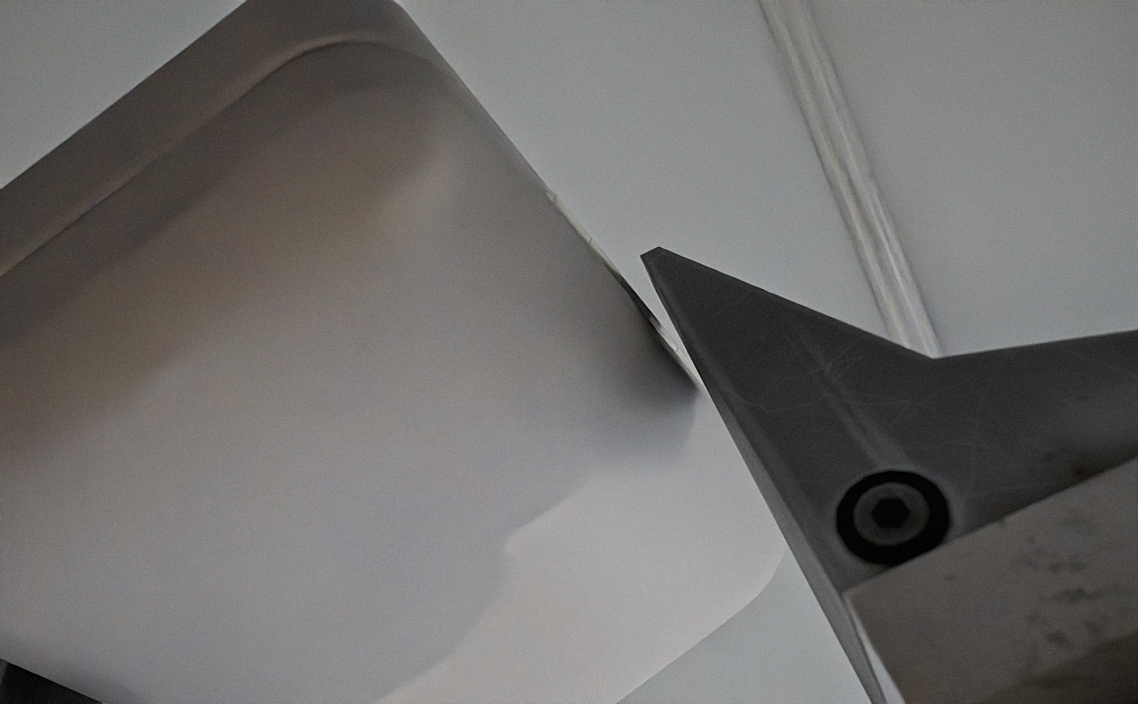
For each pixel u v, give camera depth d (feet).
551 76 1.835
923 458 0.326
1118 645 0.275
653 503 0.454
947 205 2.549
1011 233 2.515
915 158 2.541
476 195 0.359
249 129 0.348
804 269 2.386
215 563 0.383
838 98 2.538
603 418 0.420
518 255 0.375
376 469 0.381
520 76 1.772
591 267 0.409
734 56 2.347
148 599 0.385
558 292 0.391
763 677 1.929
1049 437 0.317
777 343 0.394
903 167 2.559
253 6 0.387
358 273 0.345
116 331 0.343
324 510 0.384
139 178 0.363
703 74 2.229
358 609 0.419
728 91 2.294
